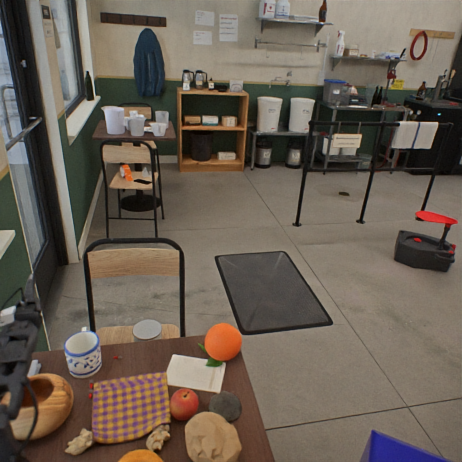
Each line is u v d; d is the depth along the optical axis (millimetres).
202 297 2474
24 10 1978
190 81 4400
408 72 5067
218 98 4698
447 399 1869
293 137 5154
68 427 844
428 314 2457
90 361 947
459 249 3286
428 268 2948
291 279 2705
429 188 3646
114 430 833
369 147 5467
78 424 852
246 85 4707
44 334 1838
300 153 4962
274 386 1876
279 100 4615
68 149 2576
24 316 745
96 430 818
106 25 4108
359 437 1660
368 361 2062
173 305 2384
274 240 3230
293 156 4963
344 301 2527
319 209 3883
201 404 917
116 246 2985
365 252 3139
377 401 1834
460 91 4957
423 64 5058
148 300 2413
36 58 2115
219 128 4484
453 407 1829
